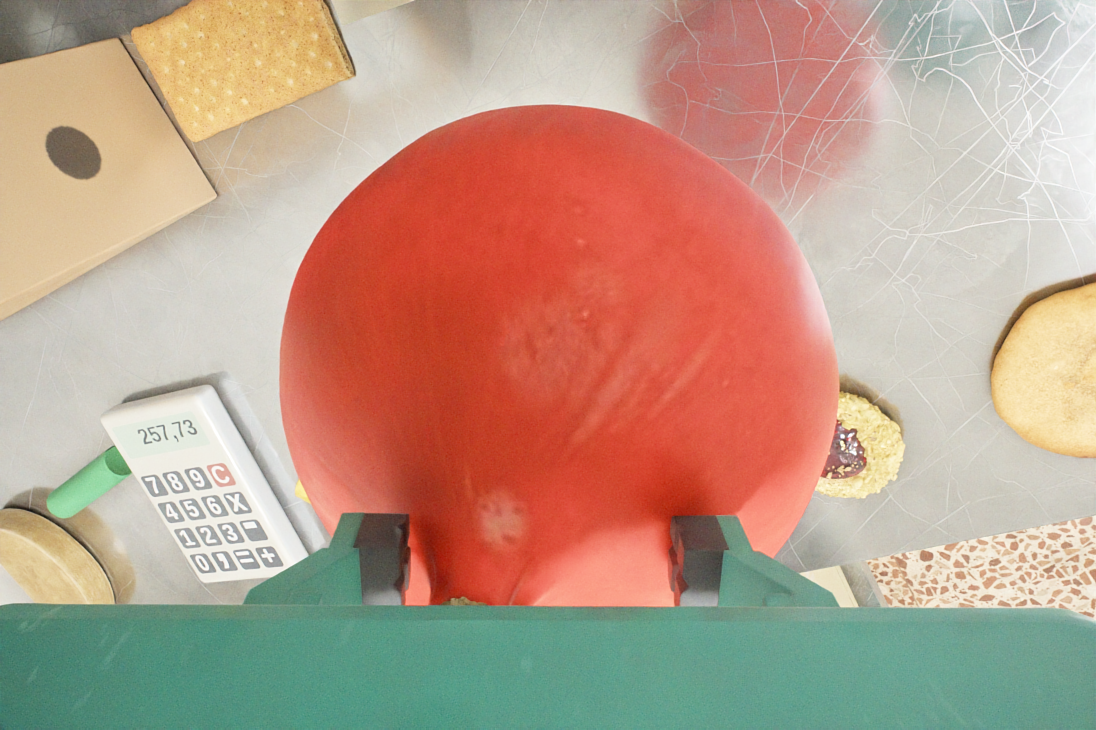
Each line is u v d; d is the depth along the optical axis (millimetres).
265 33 461
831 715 127
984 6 352
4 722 122
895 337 429
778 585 171
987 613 151
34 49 524
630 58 409
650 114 418
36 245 425
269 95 479
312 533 648
